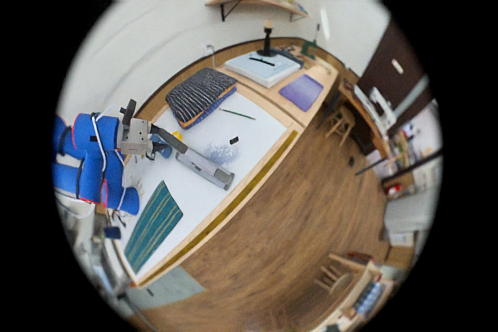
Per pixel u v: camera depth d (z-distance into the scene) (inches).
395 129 16.41
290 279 28.91
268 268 32.76
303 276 28.57
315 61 31.07
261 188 45.72
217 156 16.63
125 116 4.74
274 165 16.08
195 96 17.87
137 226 11.35
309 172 47.36
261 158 16.50
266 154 16.65
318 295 19.31
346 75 32.97
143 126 8.15
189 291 23.88
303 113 19.41
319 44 31.81
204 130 18.27
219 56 24.07
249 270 32.68
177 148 10.94
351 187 43.00
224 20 14.29
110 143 4.01
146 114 18.47
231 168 16.04
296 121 19.55
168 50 12.36
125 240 9.15
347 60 25.69
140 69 9.98
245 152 16.81
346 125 50.51
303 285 25.78
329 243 33.95
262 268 32.92
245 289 27.83
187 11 6.96
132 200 11.93
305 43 27.75
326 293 18.25
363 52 13.75
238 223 40.95
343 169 46.97
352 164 46.25
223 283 29.16
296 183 45.94
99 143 2.68
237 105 19.97
